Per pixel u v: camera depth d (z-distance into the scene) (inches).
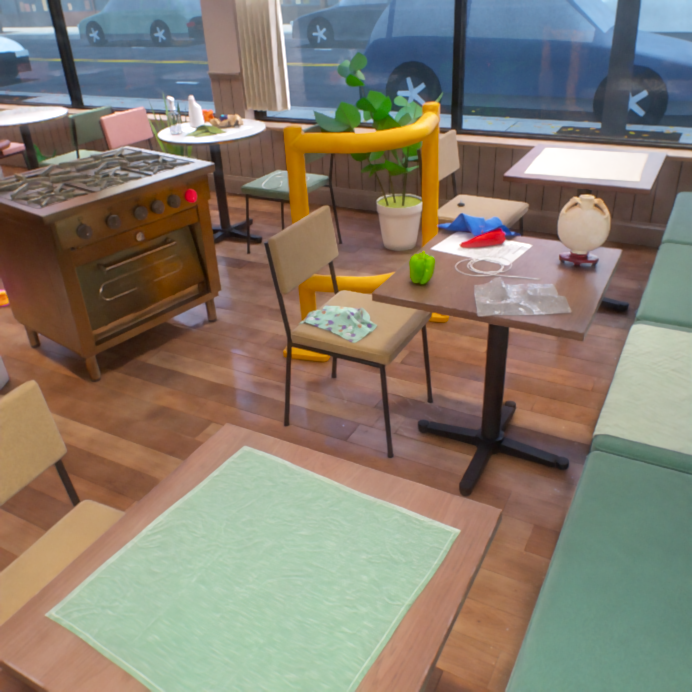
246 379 121.83
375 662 39.09
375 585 43.85
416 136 110.44
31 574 60.84
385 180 194.97
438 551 46.12
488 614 75.87
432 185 126.79
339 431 106.94
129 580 45.21
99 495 96.48
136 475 99.95
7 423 60.51
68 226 107.65
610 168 124.40
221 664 39.40
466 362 123.25
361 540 47.32
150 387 121.04
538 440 102.56
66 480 68.15
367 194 199.39
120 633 41.58
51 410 116.14
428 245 95.54
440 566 45.04
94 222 111.03
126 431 109.72
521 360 122.95
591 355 123.24
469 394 114.21
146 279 126.68
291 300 149.69
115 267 119.20
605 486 67.20
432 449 101.90
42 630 42.11
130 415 113.67
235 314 144.97
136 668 39.43
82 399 118.72
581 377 117.06
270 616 42.14
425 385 117.28
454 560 45.43
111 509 67.94
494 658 71.07
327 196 206.43
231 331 138.25
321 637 40.64
